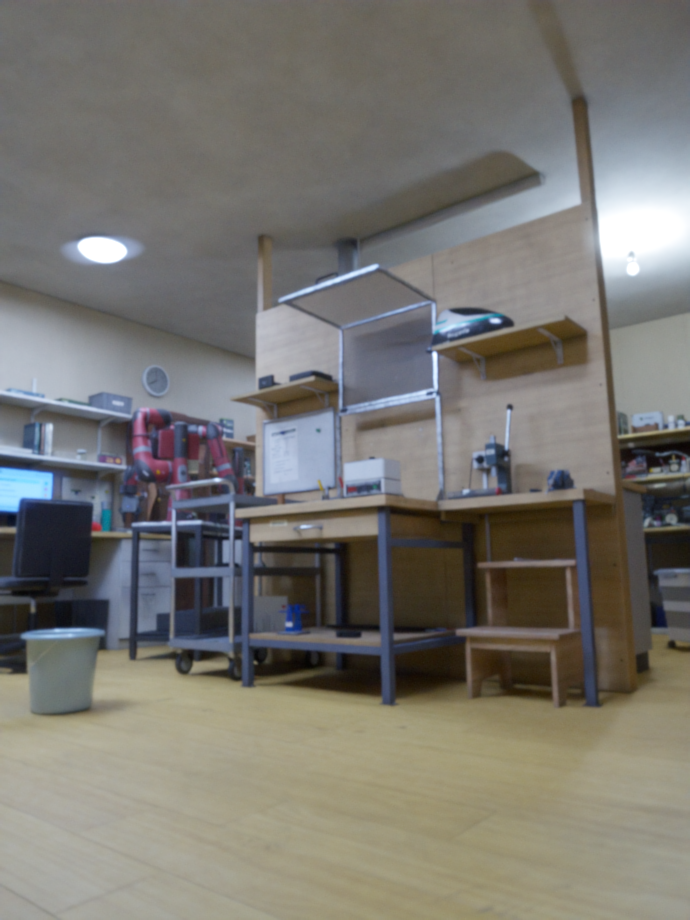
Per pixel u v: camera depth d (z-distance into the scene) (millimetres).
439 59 2806
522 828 1271
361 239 4344
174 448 4225
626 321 5849
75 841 1238
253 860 1150
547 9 2551
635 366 5882
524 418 3027
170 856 1169
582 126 3017
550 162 3538
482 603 3052
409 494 3358
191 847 1208
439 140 3347
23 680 3210
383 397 3387
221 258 4572
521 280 3109
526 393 3034
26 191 3718
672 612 4026
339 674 3291
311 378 3521
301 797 1477
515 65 2844
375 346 3465
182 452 4208
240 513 3054
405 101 3061
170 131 3241
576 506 2502
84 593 4792
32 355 4976
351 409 3508
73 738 2042
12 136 3244
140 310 5441
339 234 4275
